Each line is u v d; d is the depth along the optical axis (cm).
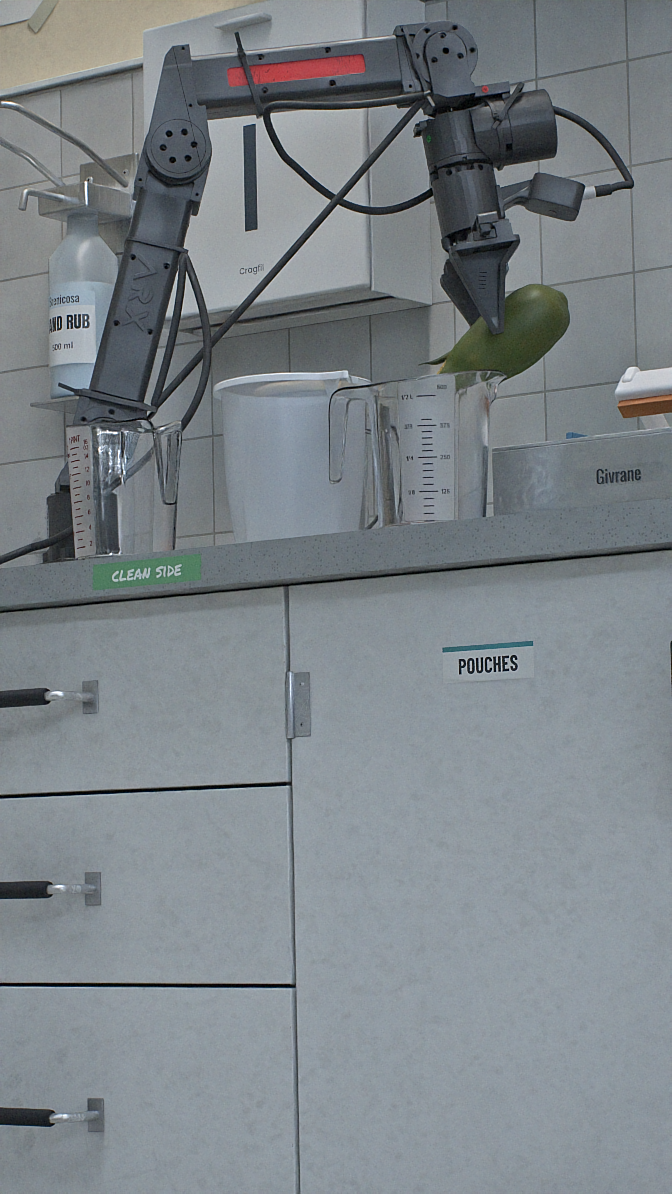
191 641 228.8
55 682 236.8
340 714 219.9
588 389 277.4
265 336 300.5
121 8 316.0
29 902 236.9
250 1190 222.1
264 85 261.7
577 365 278.3
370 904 217.3
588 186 278.9
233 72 261.7
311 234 260.0
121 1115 229.9
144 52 297.9
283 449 227.6
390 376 291.0
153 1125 228.0
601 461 220.2
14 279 321.5
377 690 218.1
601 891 205.8
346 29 283.0
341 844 219.1
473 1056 211.1
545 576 210.1
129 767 231.7
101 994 231.9
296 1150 220.1
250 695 225.0
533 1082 208.0
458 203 262.0
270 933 222.5
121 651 232.9
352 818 218.7
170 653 229.9
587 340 277.8
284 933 221.7
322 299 284.5
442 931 213.4
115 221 312.6
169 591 227.8
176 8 311.4
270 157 287.5
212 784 226.7
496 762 211.6
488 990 210.7
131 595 230.4
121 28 315.8
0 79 325.8
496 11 286.3
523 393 281.7
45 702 231.9
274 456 227.7
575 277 279.1
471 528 210.5
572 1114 206.0
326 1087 218.5
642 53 276.3
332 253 282.3
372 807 217.7
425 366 288.6
